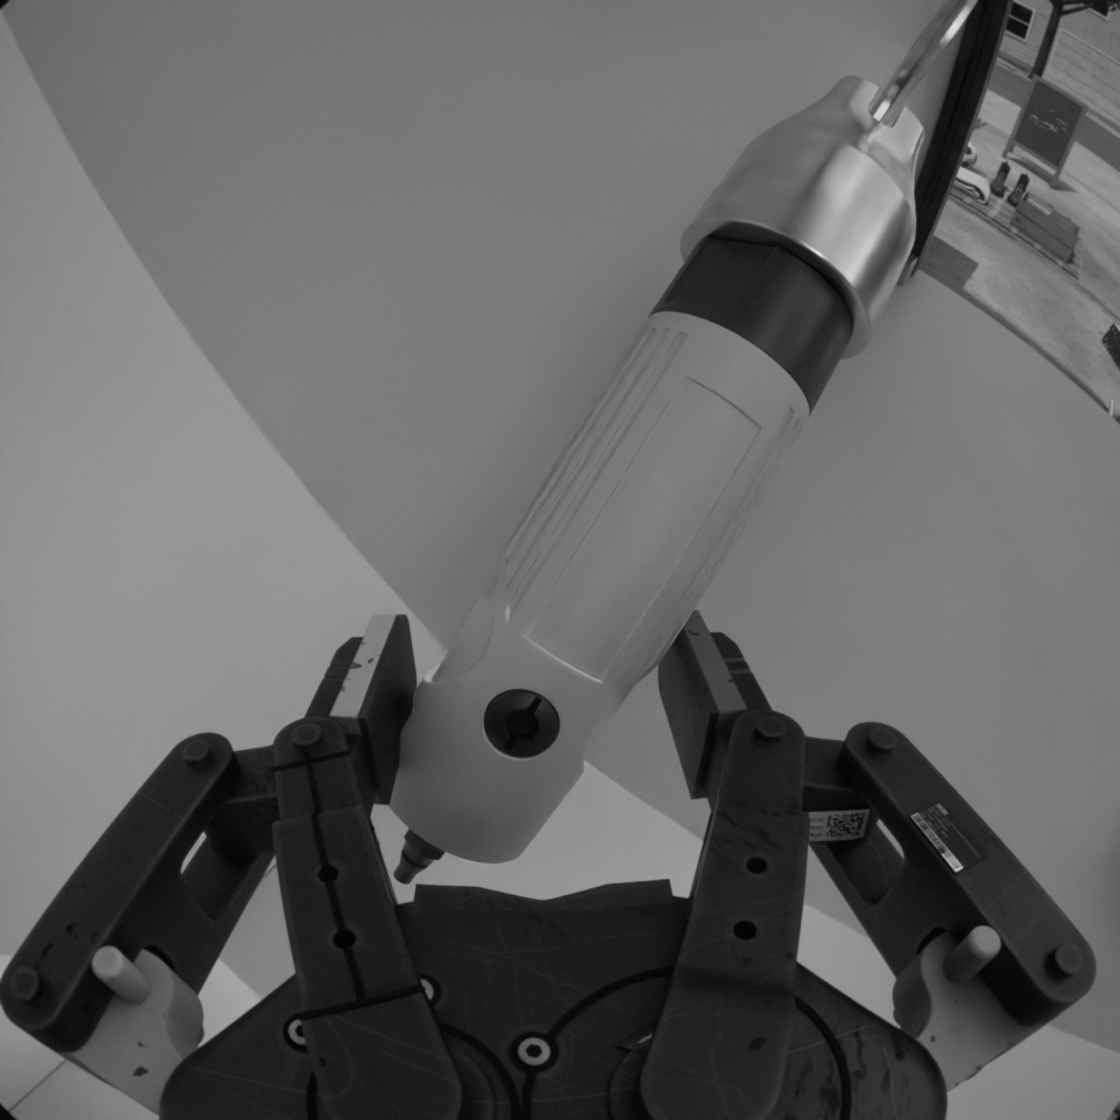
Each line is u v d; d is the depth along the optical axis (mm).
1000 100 4101
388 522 216
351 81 90
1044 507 444
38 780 127
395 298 149
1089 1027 208
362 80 92
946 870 55
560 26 113
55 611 111
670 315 101
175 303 98
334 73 86
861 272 91
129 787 171
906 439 483
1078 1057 196
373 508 203
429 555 255
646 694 388
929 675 380
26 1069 167
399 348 163
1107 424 499
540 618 99
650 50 139
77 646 123
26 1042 161
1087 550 420
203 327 108
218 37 61
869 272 91
